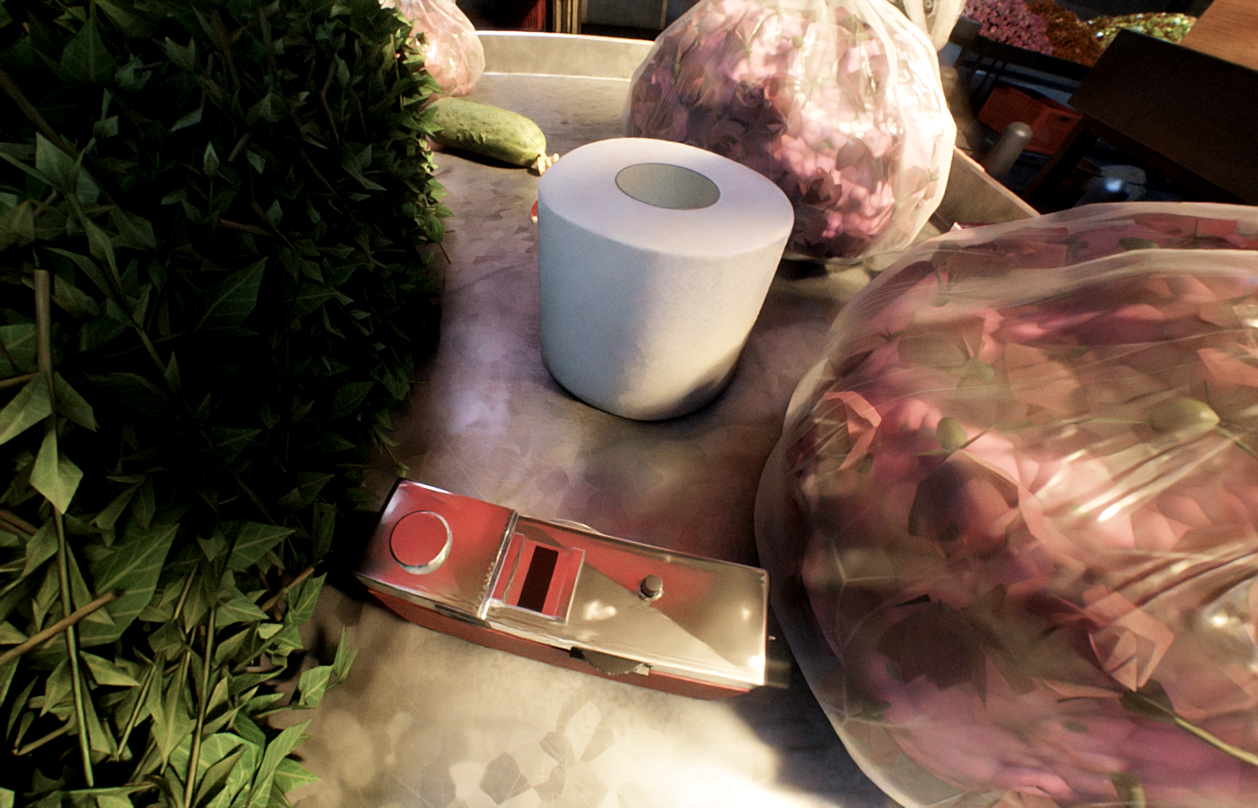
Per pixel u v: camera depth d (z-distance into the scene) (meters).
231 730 0.087
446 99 0.391
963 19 1.991
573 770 0.127
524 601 0.103
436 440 0.205
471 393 0.224
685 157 0.206
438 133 0.397
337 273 0.143
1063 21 2.250
